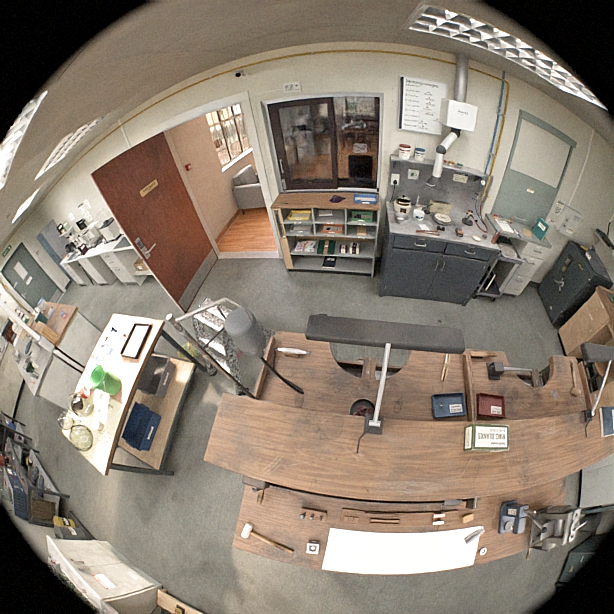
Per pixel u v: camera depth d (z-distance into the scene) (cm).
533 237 164.9
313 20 48.1
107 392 115.3
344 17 44.1
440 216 186.1
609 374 114.7
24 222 202.9
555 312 195.5
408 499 51.9
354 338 60.1
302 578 108.8
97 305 316.1
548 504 58.6
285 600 95.0
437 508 79.1
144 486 152.7
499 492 46.0
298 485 58.1
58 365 157.4
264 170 204.6
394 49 86.8
